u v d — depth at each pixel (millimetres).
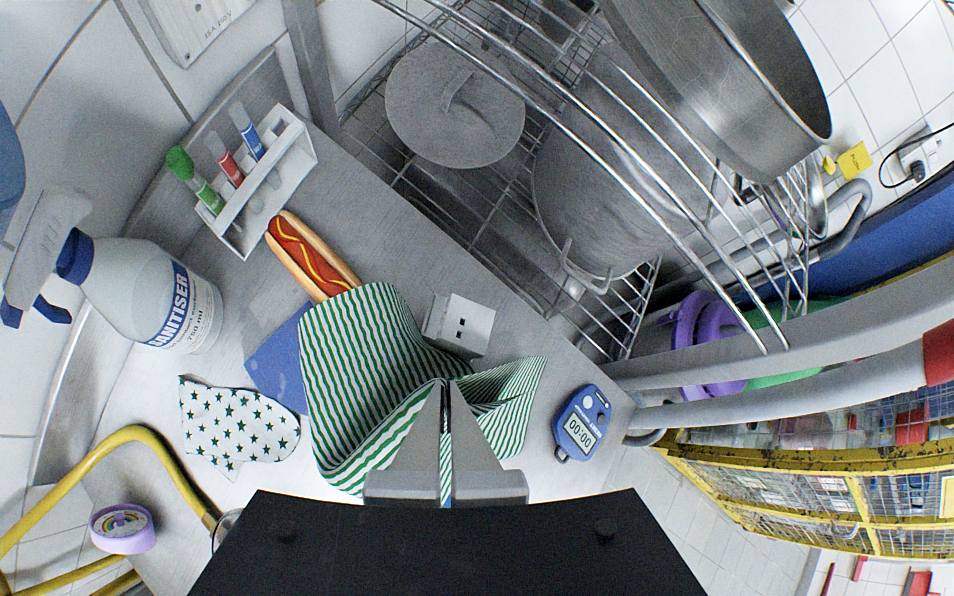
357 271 376
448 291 387
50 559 186
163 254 235
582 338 1327
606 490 1238
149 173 257
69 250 133
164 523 271
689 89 193
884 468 288
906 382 66
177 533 272
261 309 350
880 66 254
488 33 201
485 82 564
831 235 615
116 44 152
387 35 523
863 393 99
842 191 467
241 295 349
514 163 755
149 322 216
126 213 247
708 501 1285
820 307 650
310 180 391
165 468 275
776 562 1251
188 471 294
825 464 480
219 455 303
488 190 724
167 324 239
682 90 198
